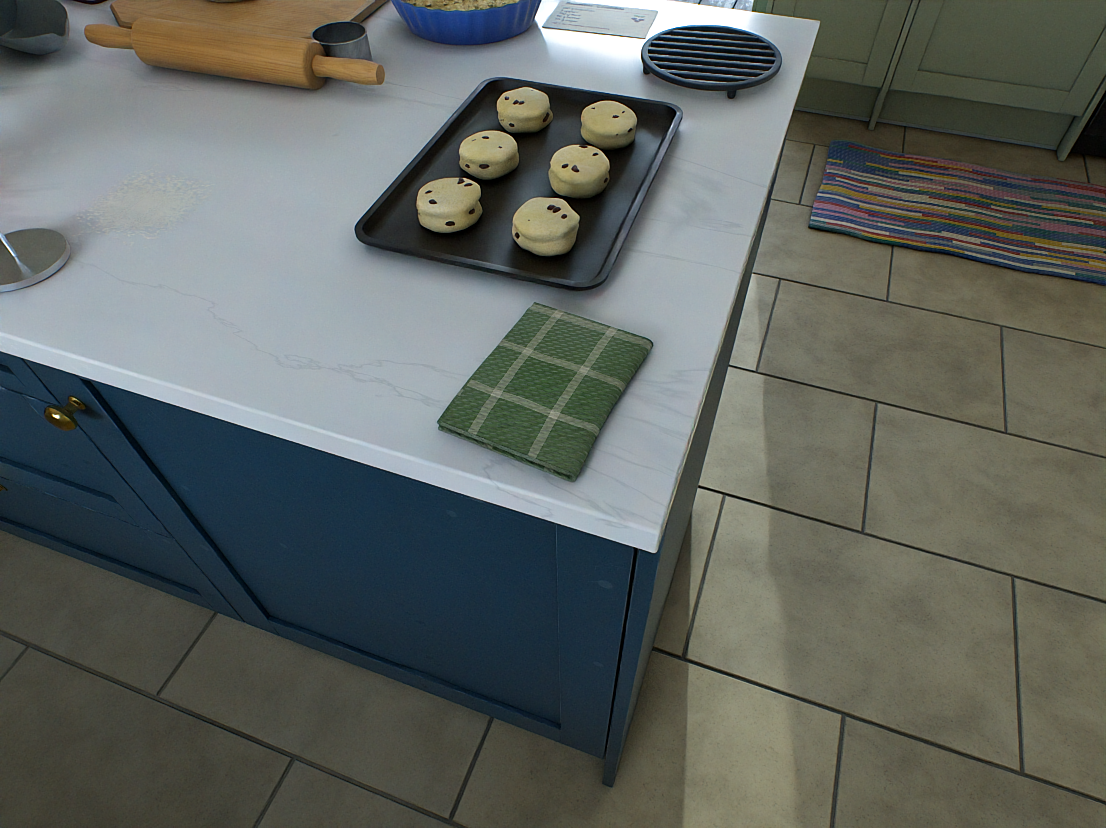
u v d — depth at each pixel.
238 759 1.237
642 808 1.187
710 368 0.578
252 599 1.111
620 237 0.663
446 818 1.181
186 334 0.605
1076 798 1.193
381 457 0.535
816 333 1.916
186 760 1.237
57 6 0.944
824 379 1.808
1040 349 1.873
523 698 1.028
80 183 0.754
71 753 1.245
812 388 1.788
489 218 0.707
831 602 1.420
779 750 1.244
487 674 1.002
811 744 1.250
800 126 2.621
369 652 1.130
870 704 1.293
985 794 1.198
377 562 0.829
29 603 1.426
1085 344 1.889
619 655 0.779
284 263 0.666
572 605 0.711
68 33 0.924
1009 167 2.438
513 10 0.936
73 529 1.199
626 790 1.204
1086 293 2.016
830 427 1.707
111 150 0.796
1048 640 1.368
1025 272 2.077
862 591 1.435
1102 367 1.831
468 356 0.587
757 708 1.289
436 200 0.673
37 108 0.859
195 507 0.906
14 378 0.774
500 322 0.613
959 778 1.214
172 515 0.936
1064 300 1.998
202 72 0.902
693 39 0.935
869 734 1.260
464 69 0.921
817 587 1.441
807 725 1.270
